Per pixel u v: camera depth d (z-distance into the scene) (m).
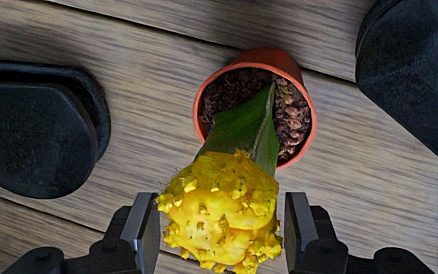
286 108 0.233
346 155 0.287
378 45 0.219
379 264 0.139
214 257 0.176
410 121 0.234
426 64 0.215
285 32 0.259
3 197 0.358
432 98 0.223
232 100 0.240
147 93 0.292
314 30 0.256
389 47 0.218
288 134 0.243
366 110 0.272
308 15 0.253
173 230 0.171
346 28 0.252
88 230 0.356
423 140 0.238
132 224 0.166
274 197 0.171
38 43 0.290
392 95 0.229
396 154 0.281
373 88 0.230
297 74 0.247
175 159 0.311
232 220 0.165
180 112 0.294
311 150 0.290
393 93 0.228
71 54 0.289
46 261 0.143
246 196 0.165
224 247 0.173
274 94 0.234
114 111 0.302
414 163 0.281
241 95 0.236
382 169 0.287
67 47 0.287
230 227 0.170
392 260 0.140
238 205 0.164
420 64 0.216
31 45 0.291
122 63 0.286
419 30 0.210
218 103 0.241
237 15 0.260
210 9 0.261
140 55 0.281
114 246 0.148
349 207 0.304
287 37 0.261
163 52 0.278
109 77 0.292
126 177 0.325
